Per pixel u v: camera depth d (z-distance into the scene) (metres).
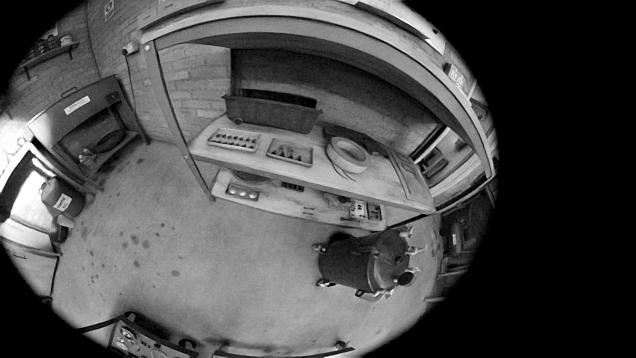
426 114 0.187
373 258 0.199
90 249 0.381
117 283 0.282
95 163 0.689
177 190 0.807
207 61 0.434
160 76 0.168
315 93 0.440
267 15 0.056
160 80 0.177
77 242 0.369
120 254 0.439
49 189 0.288
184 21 0.068
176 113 0.801
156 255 0.493
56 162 0.442
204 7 0.152
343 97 0.397
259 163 0.332
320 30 0.058
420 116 0.220
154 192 0.785
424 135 0.259
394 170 0.320
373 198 0.267
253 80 0.483
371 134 0.465
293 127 0.414
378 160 0.356
